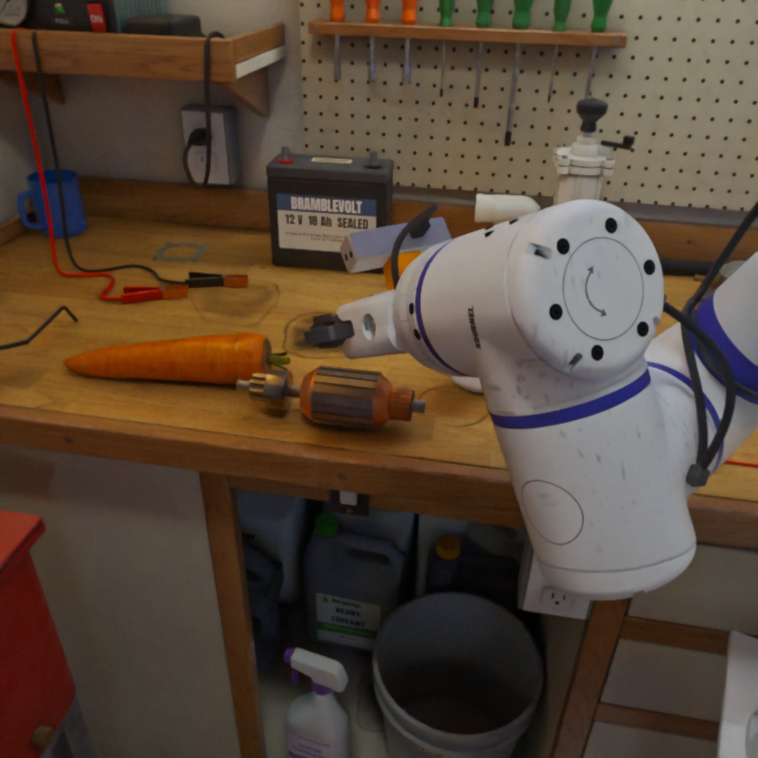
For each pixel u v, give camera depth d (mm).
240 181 1218
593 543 408
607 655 823
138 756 1152
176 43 892
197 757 1119
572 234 367
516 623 1174
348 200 1032
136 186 1237
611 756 921
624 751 910
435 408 776
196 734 1084
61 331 909
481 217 994
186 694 1031
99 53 916
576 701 876
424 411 724
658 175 1067
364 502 762
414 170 1130
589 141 930
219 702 1026
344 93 1087
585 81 1018
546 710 1055
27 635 631
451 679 1310
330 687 1070
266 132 1165
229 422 746
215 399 782
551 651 1073
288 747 1174
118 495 835
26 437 758
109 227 1237
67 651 1028
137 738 1122
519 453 419
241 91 1015
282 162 1030
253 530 1384
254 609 1262
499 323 385
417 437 730
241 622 914
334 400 707
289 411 765
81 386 799
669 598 759
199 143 1104
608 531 404
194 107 1131
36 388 794
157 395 787
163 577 900
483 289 393
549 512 418
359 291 1032
